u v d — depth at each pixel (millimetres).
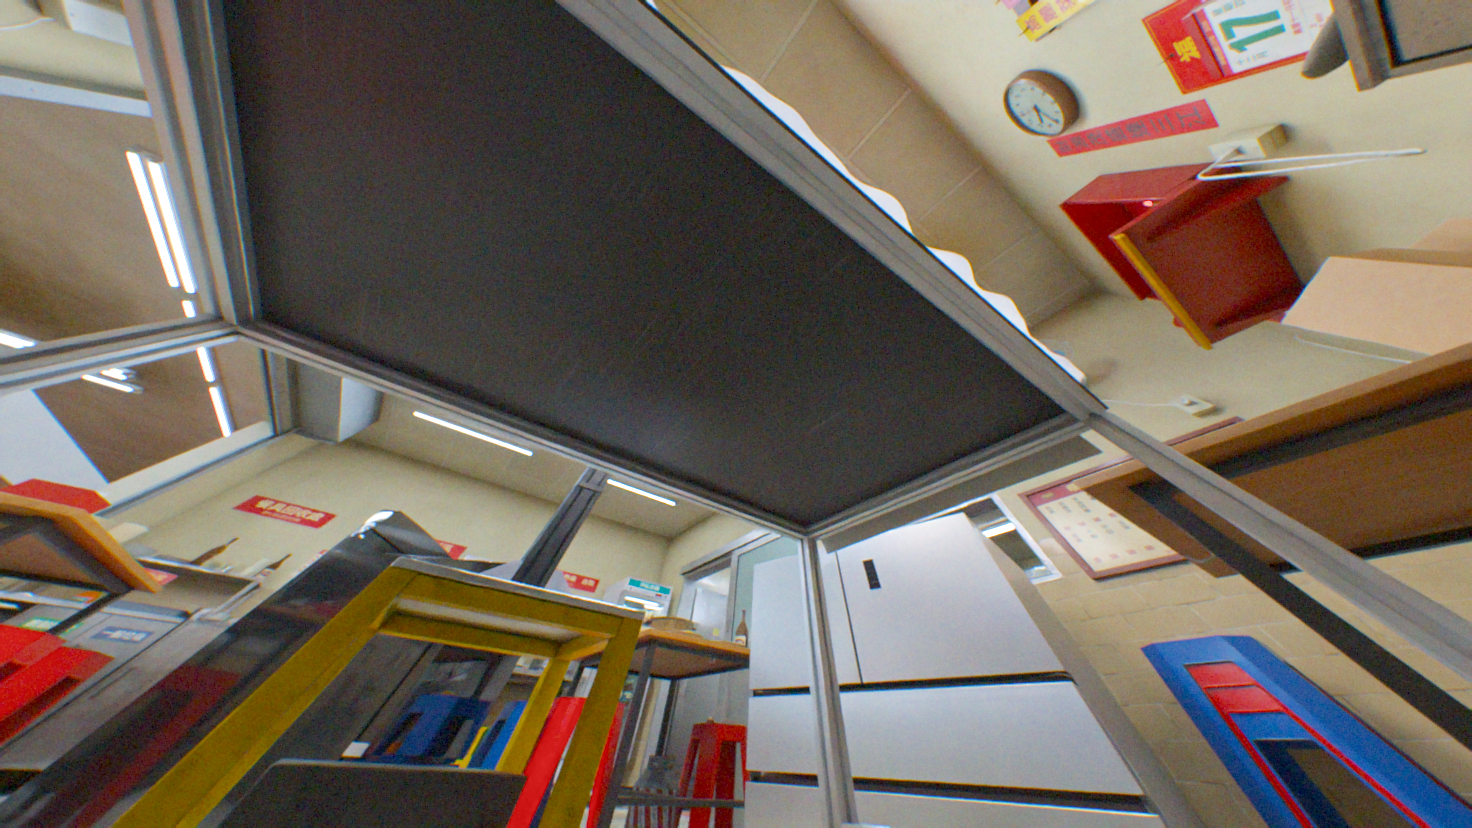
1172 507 574
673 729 3030
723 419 654
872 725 922
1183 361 1740
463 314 522
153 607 2348
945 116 1764
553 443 675
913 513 796
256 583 2664
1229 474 555
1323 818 853
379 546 1598
